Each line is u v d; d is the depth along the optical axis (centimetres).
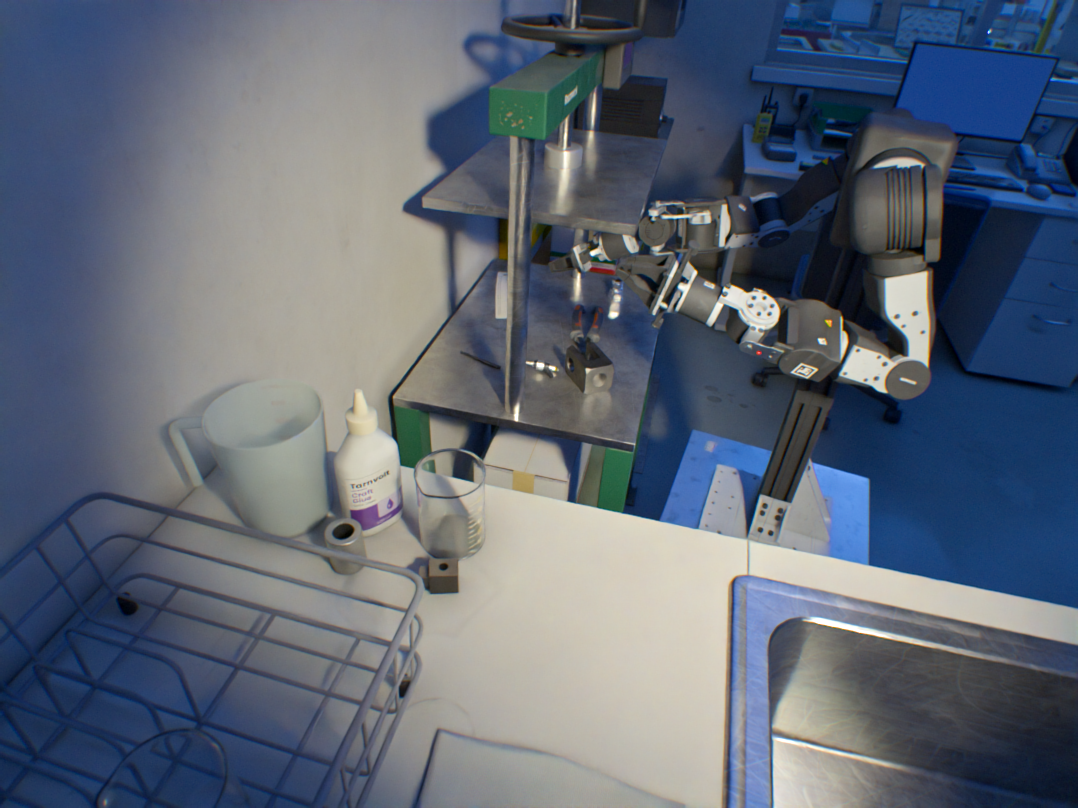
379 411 120.2
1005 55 232.4
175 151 61.1
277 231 79.4
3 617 48.2
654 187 324.2
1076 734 61.5
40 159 48.2
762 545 69.6
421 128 114.6
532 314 145.4
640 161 121.3
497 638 59.2
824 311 86.3
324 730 51.7
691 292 85.5
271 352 83.1
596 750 51.4
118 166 55.2
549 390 122.1
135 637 55.2
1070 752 63.0
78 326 54.4
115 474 61.4
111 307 57.4
